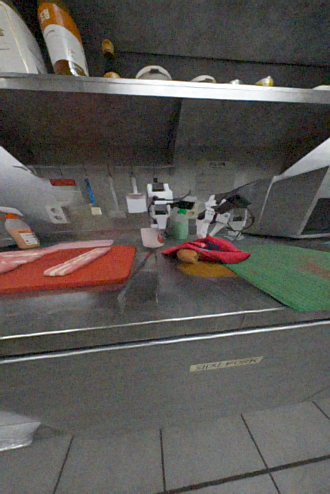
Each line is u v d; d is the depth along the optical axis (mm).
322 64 484
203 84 315
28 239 525
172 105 363
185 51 432
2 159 529
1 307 146
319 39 415
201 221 289
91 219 682
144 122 421
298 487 332
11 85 286
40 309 139
